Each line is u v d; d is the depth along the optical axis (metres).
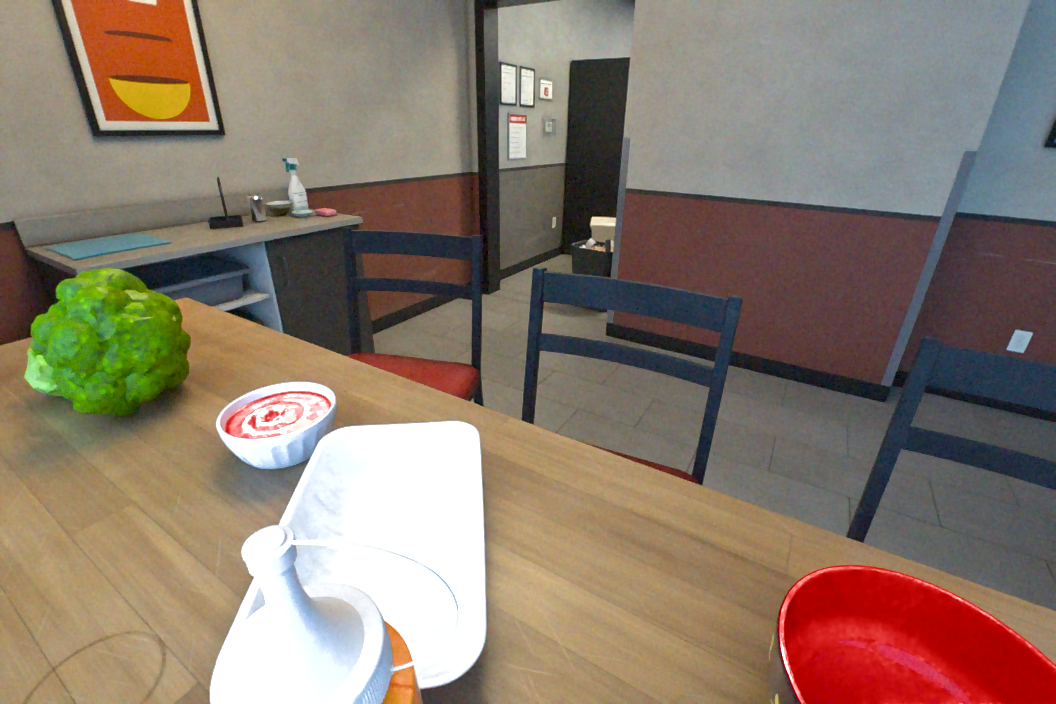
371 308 3.196
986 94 1.944
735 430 2.294
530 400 0.960
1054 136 2.040
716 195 2.640
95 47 1.712
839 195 2.341
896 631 0.257
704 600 0.305
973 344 2.473
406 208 3.259
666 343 3.106
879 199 2.262
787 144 2.381
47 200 1.708
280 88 2.343
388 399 0.524
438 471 0.408
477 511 0.322
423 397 0.530
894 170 2.194
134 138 1.889
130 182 1.912
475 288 1.176
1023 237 2.226
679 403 2.514
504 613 0.295
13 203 1.632
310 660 0.107
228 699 0.104
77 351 0.421
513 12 3.747
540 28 4.108
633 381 2.726
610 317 3.259
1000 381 0.589
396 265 3.302
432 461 0.411
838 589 0.258
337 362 0.603
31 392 0.520
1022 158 2.135
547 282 0.887
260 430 0.409
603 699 0.250
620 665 0.267
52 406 0.495
